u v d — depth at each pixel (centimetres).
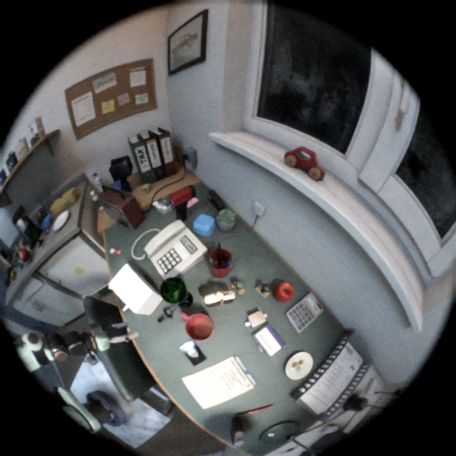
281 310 45.3
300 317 42.1
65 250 46.7
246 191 58.8
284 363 33.4
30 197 33.1
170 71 43.5
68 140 40.7
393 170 16.0
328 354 32.7
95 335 16.4
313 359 32.7
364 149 21.1
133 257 53.8
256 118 45.0
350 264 31.6
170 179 89.2
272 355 34.6
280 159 36.8
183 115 65.0
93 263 67.0
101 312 32.5
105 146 65.6
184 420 43.3
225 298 37.9
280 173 34.3
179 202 56.5
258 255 58.5
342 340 33.2
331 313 43.0
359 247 27.4
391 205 19.6
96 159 66.8
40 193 41.0
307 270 49.3
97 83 26.7
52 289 44.6
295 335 39.4
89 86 24.2
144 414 14.8
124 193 55.3
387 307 20.4
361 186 27.2
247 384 29.2
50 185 46.5
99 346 15.6
